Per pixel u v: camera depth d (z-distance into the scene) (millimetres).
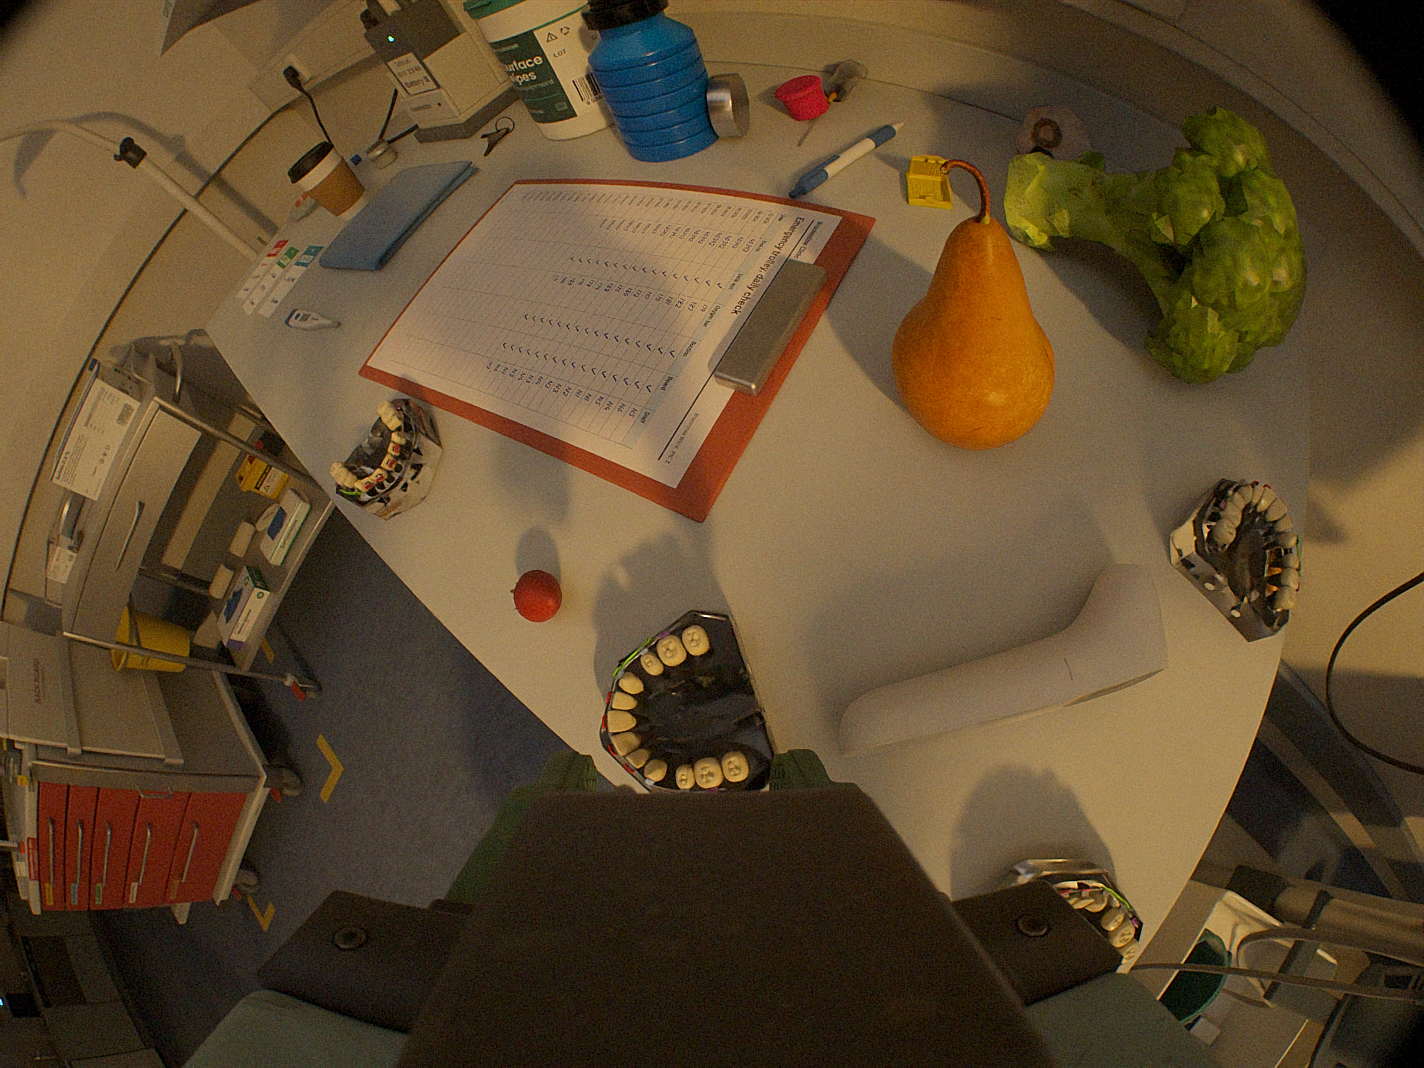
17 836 526
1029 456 203
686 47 236
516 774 1192
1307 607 354
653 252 289
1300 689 422
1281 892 188
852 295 248
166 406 709
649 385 262
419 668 1347
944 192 250
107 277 626
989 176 246
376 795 1292
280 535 1173
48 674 686
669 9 324
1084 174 160
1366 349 119
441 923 50
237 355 470
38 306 497
